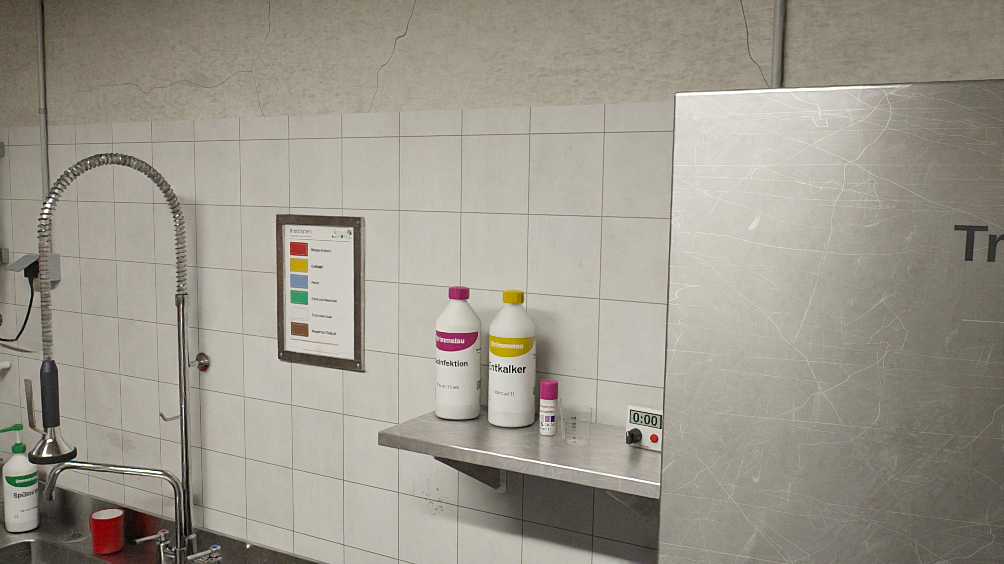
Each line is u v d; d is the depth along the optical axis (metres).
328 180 1.877
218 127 2.024
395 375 1.836
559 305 1.633
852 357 0.696
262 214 1.980
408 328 1.808
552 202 1.621
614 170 1.556
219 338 2.084
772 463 0.735
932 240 0.660
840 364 0.701
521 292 1.563
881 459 0.692
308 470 1.981
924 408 0.673
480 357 1.626
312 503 1.984
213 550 2.051
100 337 2.305
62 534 2.344
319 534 1.983
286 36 1.899
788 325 0.718
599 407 1.611
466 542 1.785
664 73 1.495
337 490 1.944
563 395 1.646
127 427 2.284
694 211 0.748
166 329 2.174
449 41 1.699
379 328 1.845
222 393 2.096
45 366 1.746
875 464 0.694
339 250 1.873
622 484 1.307
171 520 2.205
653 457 1.404
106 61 2.197
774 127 0.710
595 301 1.596
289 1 1.887
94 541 2.223
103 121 2.222
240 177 2.004
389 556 1.888
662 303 1.534
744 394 0.741
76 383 2.374
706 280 0.749
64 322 2.376
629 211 1.549
